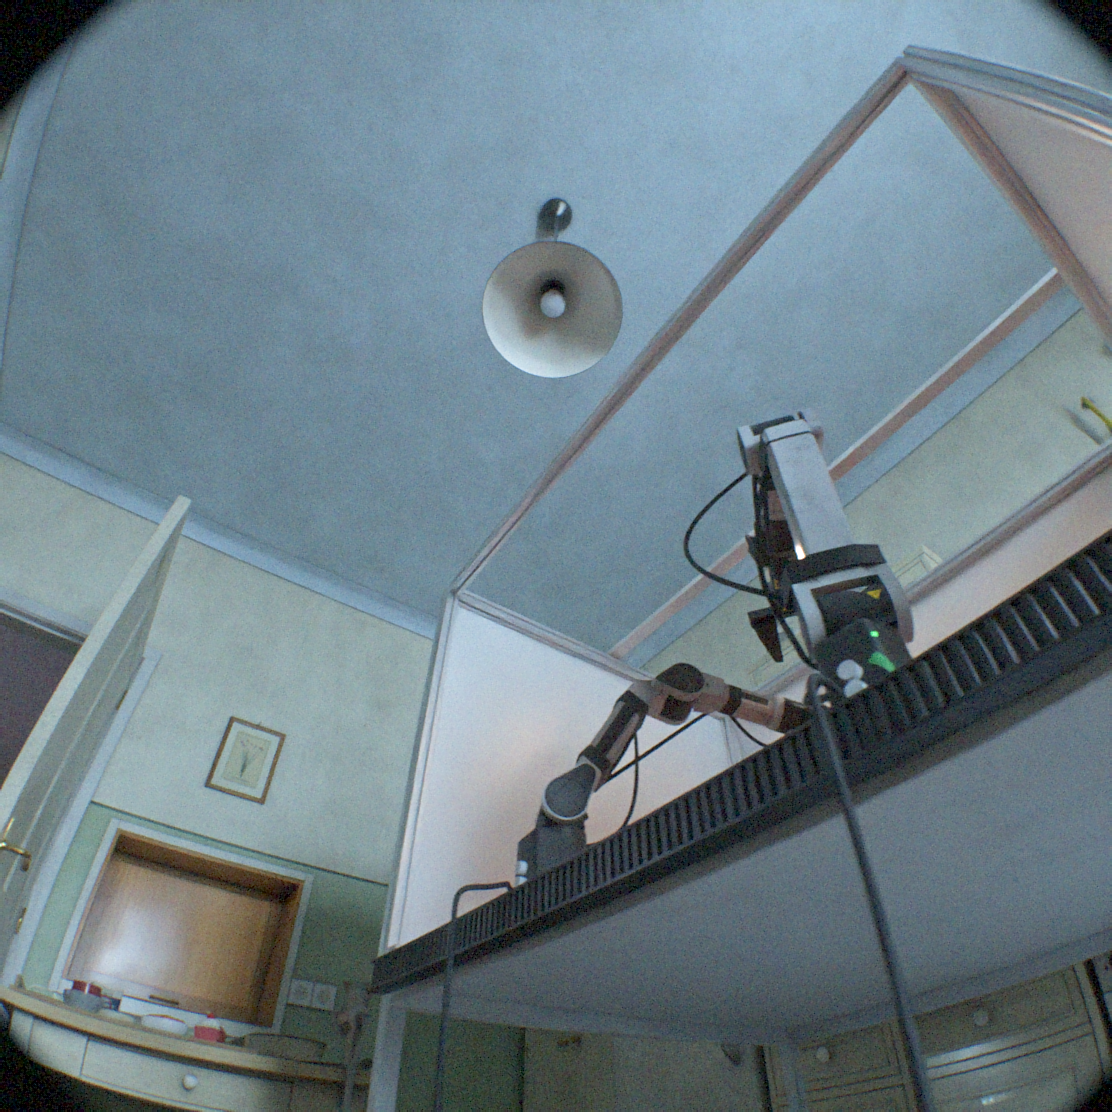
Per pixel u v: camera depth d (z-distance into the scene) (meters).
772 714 1.009
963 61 0.661
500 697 1.432
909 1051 0.264
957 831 0.547
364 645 3.196
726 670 3.074
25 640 3.841
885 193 2.029
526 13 1.678
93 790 2.073
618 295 1.456
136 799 2.160
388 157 1.945
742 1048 1.499
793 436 0.695
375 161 1.951
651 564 3.226
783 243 2.156
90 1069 1.197
